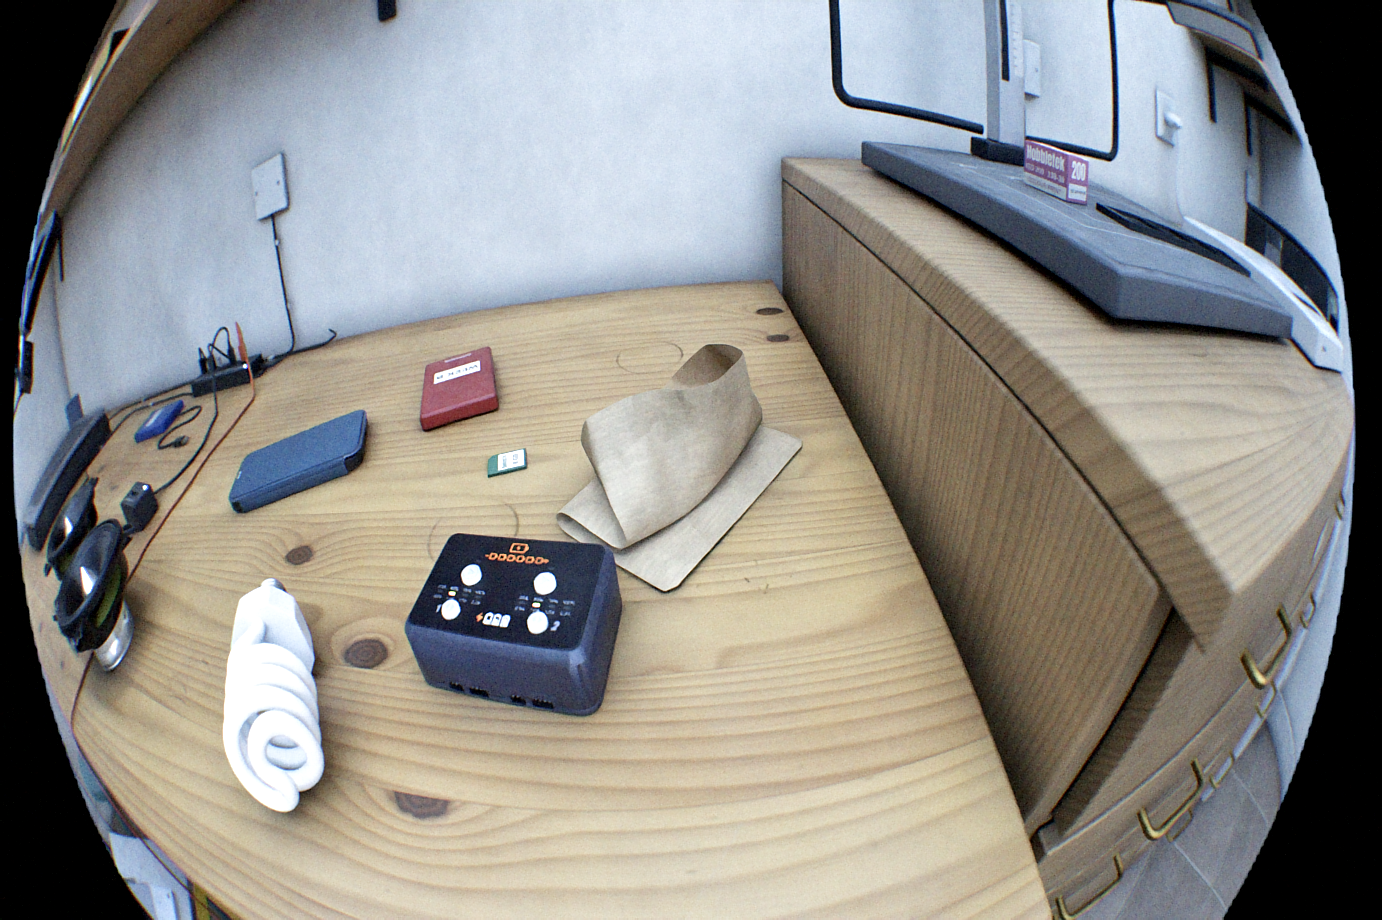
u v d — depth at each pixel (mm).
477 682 252
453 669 251
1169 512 120
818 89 627
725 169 671
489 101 608
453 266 698
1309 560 161
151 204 547
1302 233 430
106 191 484
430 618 252
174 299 639
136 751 162
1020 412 220
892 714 238
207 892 125
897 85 623
